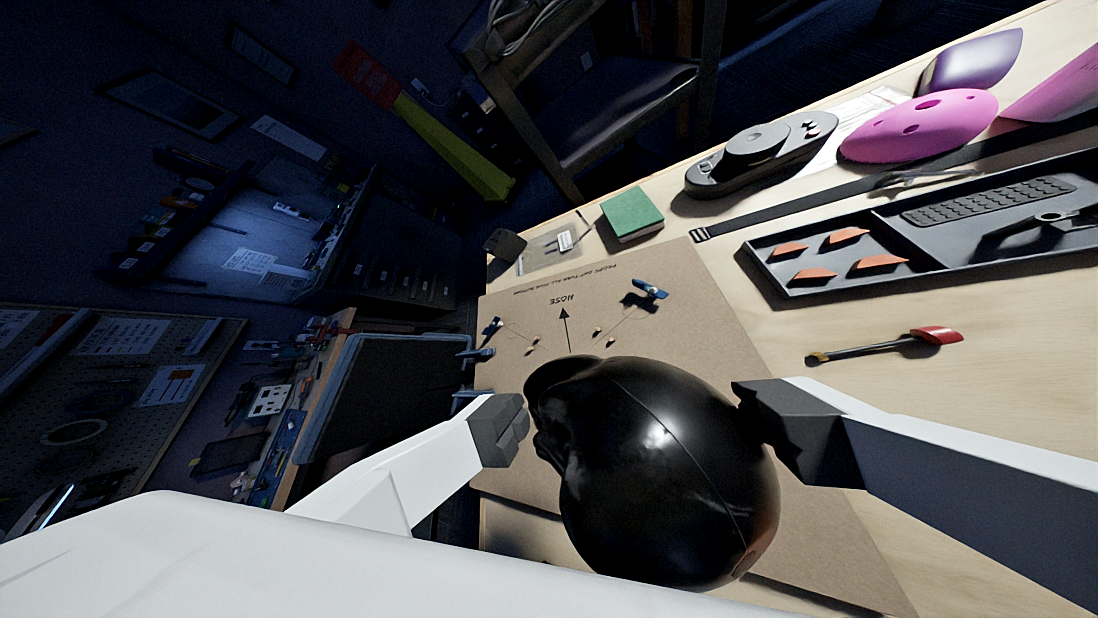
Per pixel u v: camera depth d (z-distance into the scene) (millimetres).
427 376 765
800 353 171
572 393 58
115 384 872
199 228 1193
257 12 1269
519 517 233
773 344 181
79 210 946
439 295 1788
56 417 774
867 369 152
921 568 118
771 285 196
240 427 1080
